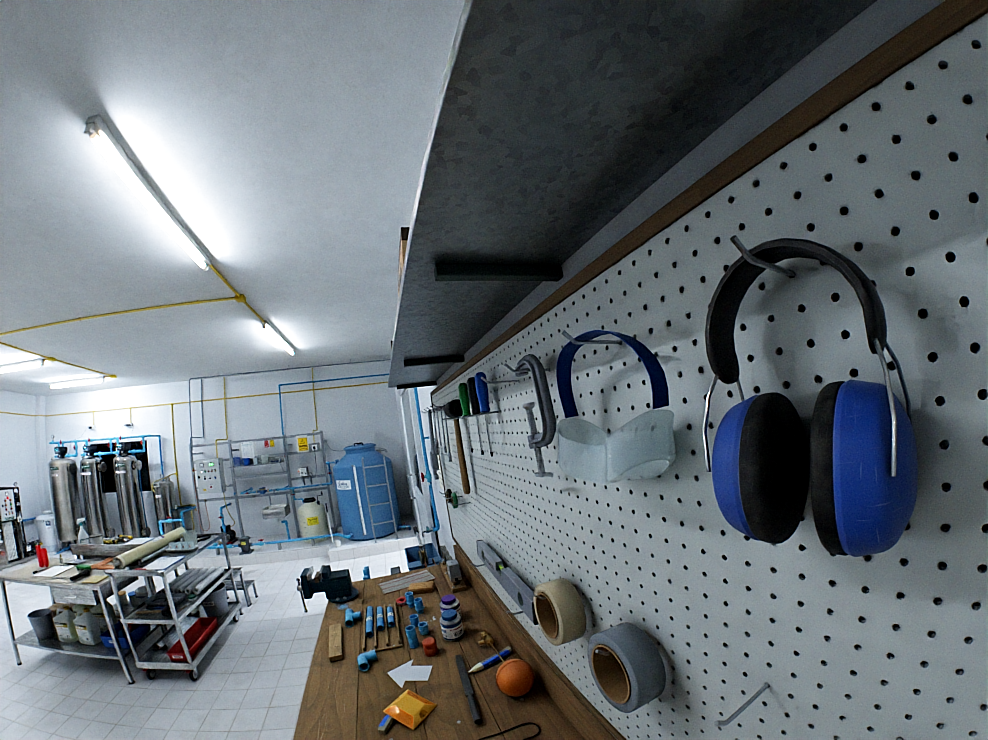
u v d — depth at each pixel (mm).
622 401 380
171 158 920
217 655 1626
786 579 191
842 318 159
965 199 76
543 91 196
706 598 264
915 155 95
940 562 99
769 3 111
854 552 109
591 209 361
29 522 2359
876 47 96
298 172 1280
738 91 188
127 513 3156
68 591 1007
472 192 304
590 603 464
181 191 1108
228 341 3178
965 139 65
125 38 414
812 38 126
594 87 194
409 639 902
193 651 1412
